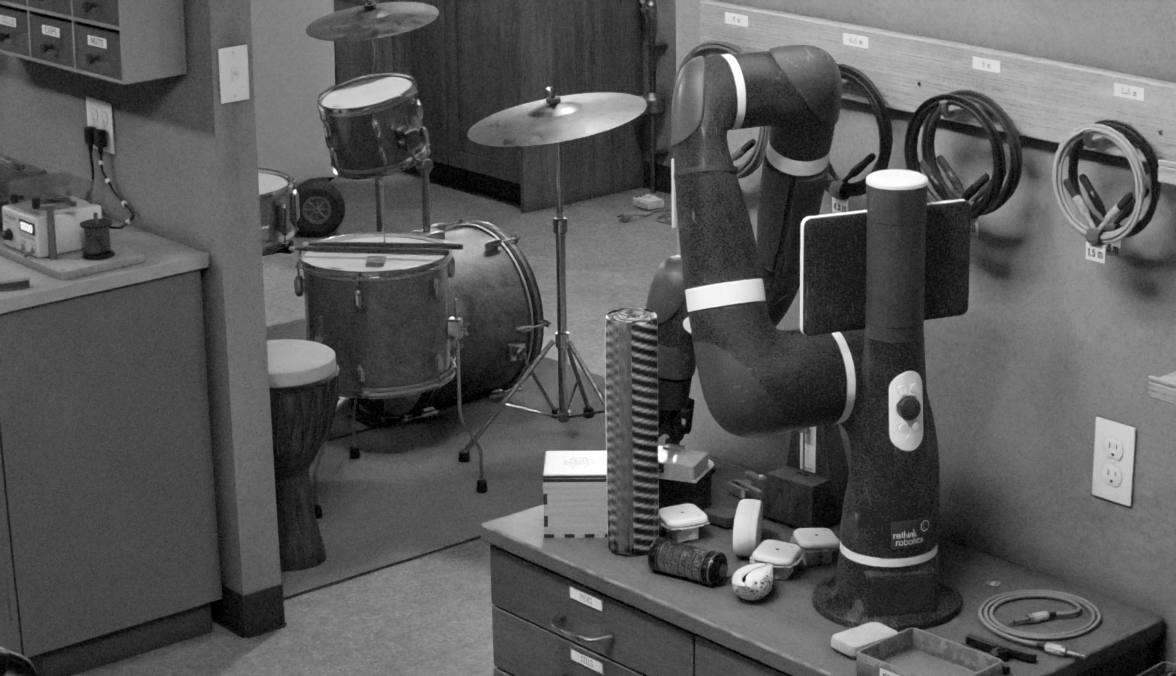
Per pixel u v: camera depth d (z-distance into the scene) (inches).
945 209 130.23
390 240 243.16
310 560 224.91
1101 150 127.87
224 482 207.92
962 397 140.60
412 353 234.52
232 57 197.06
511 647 147.96
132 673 203.42
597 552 142.60
